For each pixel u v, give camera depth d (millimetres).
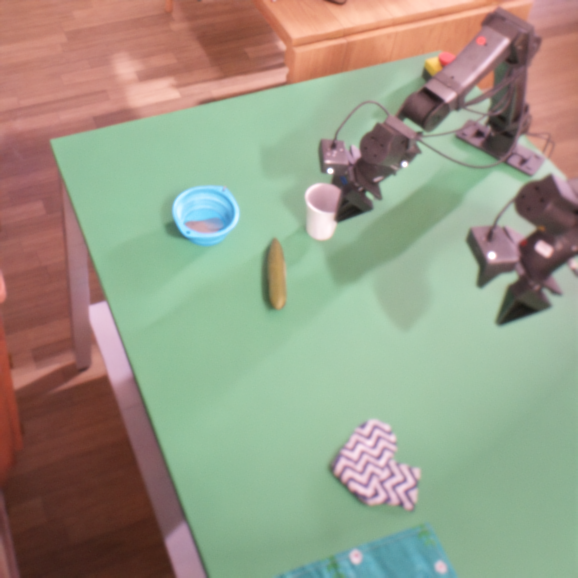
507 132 1867
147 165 1841
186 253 1660
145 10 3805
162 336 1514
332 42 2479
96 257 1644
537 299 1192
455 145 1926
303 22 2502
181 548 1844
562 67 3597
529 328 1556
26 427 2285
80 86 3384
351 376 1467
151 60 3529
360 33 2519
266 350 1500
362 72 2118
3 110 3257
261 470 1335
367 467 1324
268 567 1226
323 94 2047
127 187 1789
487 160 1892
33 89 3359
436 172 1857
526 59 1611
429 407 1428
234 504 1293
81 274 2139
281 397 1432
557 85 3502
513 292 1190
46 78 3414
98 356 2458
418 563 1237
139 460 1991
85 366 2405
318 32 2467
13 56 3515
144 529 2094
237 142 1907
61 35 3639
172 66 3504
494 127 1844
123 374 2160
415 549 1252
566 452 1376
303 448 1365
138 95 3355
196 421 1393
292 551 1244
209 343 1507
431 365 1490
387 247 1690
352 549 1248
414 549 1252
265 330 1532
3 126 3188
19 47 3563
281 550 1244
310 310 1568
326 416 1409
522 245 1218
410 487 1316
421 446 1375
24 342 2484
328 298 1591
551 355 1514
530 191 1166
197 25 3732
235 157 1870
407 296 1601
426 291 1611
